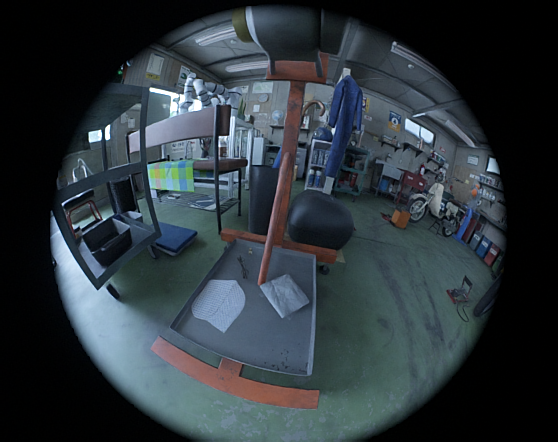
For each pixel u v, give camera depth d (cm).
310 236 71.0
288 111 36.4
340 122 128.3
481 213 101.3
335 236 67.8
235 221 102.2
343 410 16.1
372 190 318.4
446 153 193.6
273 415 16.3
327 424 12.9
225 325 29.0
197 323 27.8
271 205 81.9
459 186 186.6
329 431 10.7
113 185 70.1
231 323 29.9
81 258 15.9
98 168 78.8
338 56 116.1
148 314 33.3
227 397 19.2
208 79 193.4
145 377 14.9
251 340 27.0
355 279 64.0
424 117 175.1
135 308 32.6
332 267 70.9
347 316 46.1
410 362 23.8
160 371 19.0
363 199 232.1
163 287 45.4
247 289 40.2
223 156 73.2
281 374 27.6
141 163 35.1
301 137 295.3
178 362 17.9
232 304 34.7
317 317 45.8
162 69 86.0
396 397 14.4
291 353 25.1
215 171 65.5
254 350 24.9
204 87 74.5
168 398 13.0
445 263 79.3
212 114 51.3
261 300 37.5
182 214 102.7
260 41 11.1
